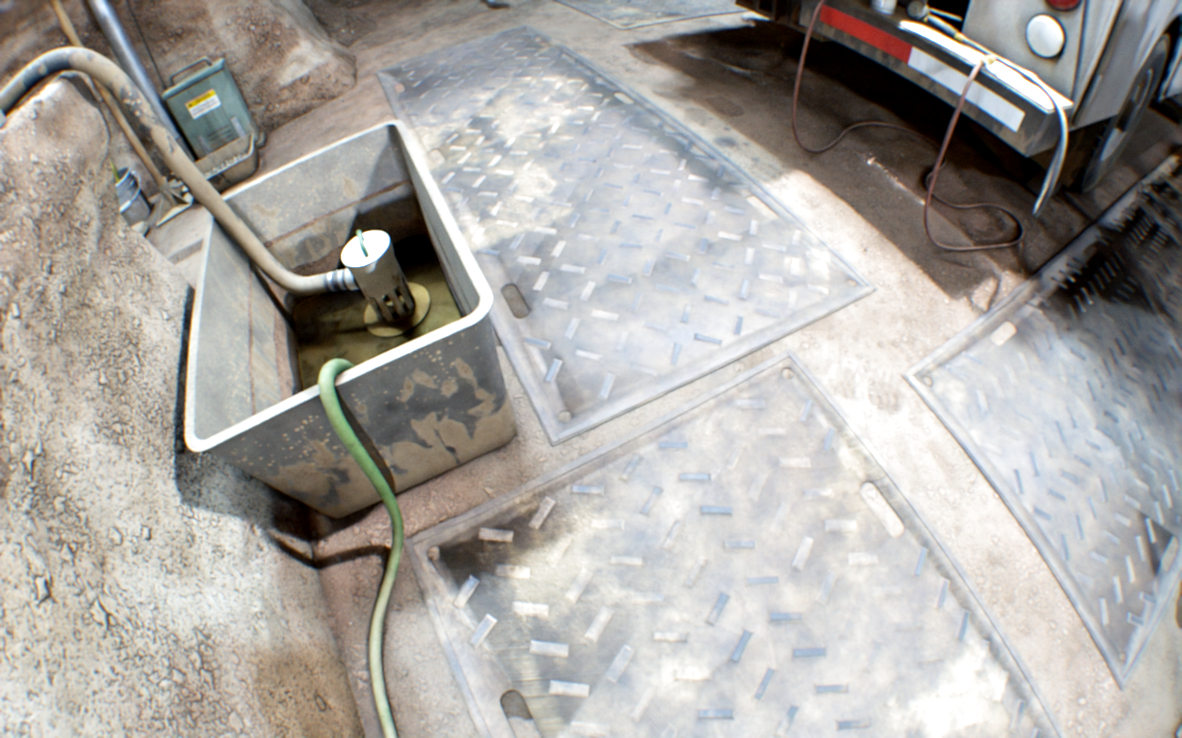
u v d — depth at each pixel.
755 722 0.664
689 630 0.765
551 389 1.058
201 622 0.516
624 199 1.394
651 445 0.965
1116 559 0.659
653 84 1.841
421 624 0.812
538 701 0.721
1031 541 0.739
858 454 0.902
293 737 0.528
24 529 0.319
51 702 0.230
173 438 0.689
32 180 0.421
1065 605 0.650
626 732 0.681
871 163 1.449
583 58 2.044
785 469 0.906
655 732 0.676
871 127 1.591
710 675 0.717
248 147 1.908
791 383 1.009
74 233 0.538
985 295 1.097
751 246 1.247
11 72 1.144
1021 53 0.765
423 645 0.790
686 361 1.065
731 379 1.030
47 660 0.253
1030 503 0.778
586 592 0.820
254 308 0.993
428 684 0.750
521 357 1.112
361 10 3.373
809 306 1.119
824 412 0.963
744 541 0.836
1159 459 0.744
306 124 2.029
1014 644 0.640
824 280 1.162
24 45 1.105
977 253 1.186
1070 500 0.759
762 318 1.111
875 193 1.356
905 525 0.809
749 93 1.758
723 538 0.848
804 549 0.814
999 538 0.760
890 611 0.727
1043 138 0.736
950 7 0.998
